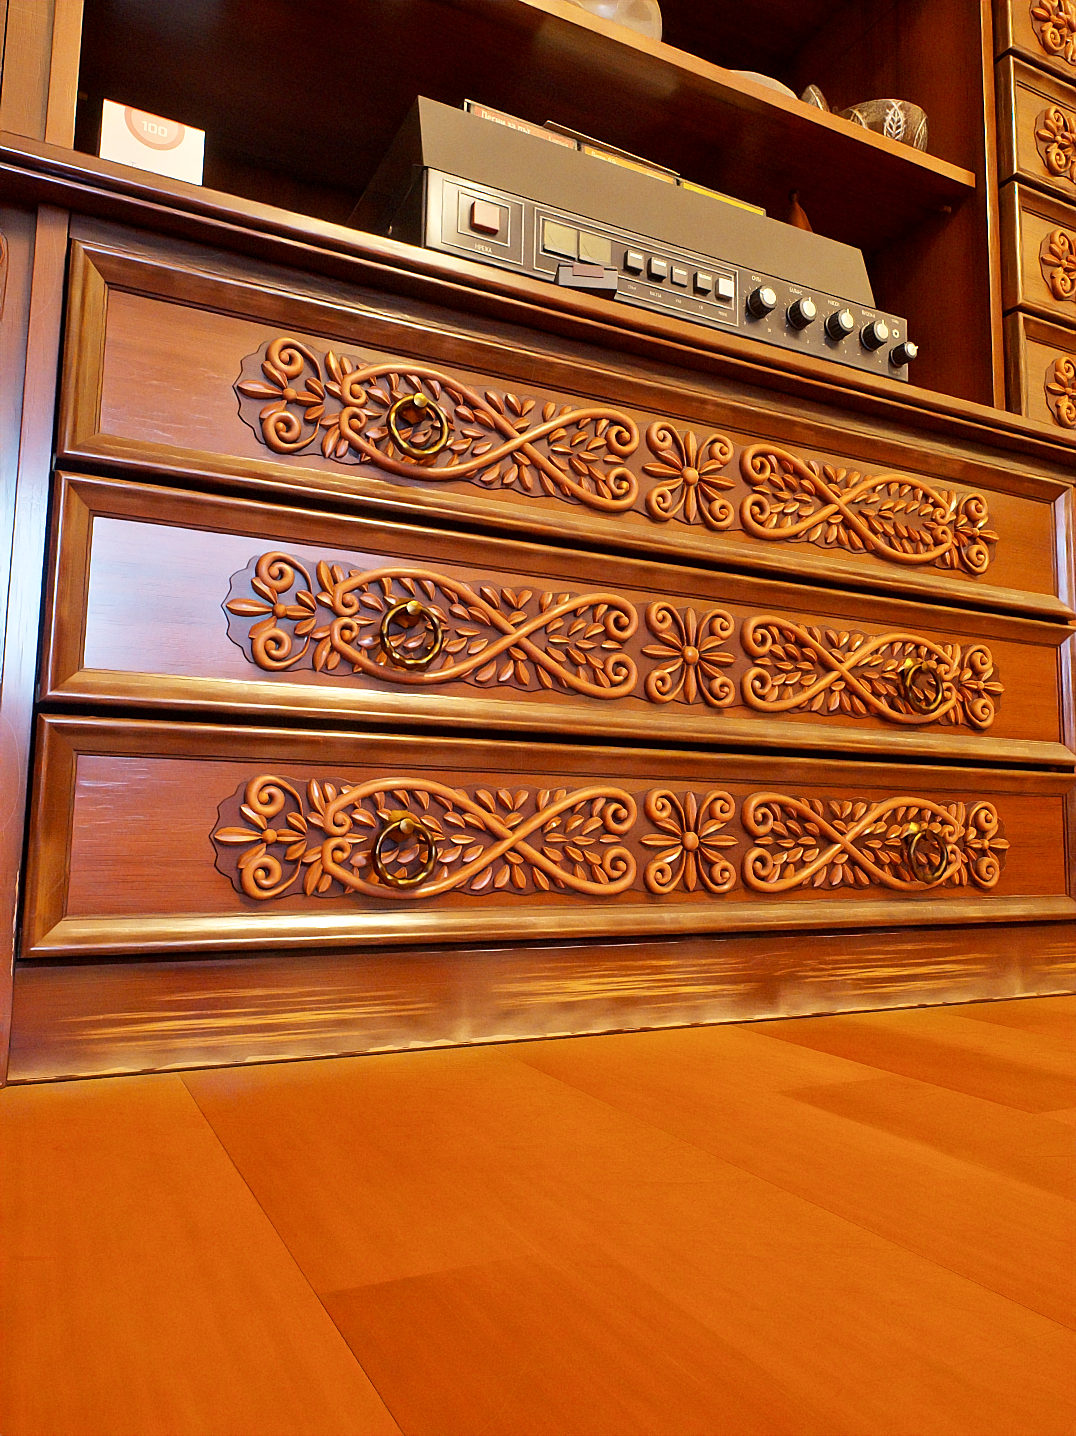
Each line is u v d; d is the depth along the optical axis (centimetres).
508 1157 46.6
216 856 62.5
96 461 60.6
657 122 103.4
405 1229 38.2
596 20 91.9
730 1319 31.6
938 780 89.6
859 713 86.5
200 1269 34.5
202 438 64.5
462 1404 26.7
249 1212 39.6
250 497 66.4
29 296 62.0
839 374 86.0
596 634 75.6
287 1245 36.5
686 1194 42.3
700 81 97.6
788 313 92.6
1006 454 99.0
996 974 92.4
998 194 113.0
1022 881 94.0
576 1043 71.4
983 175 112.4
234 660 64.1
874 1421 26.3
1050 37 117.2
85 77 98.5
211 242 66.0
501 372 74.1
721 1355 29.5
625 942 75.4
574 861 73.0
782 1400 27.2
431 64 96.0
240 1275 34.1
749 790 81.0
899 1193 42.9
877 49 128.5
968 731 92.6
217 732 62.2
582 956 73.9
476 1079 60.8
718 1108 55.4
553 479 75.2
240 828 62.9
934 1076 63.6
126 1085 58.0
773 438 85.3
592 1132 50.7
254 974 63.6
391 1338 30.1
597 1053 68.3
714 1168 45.6
